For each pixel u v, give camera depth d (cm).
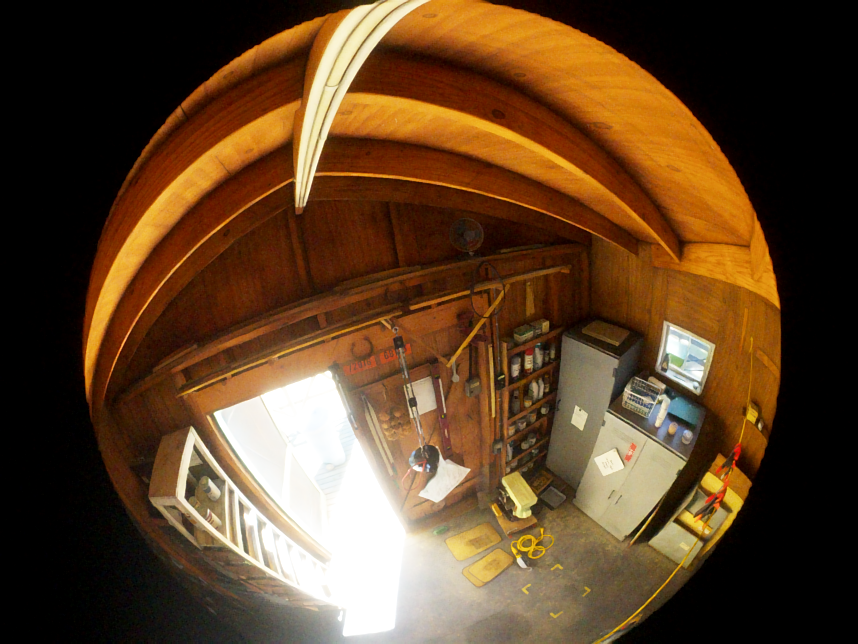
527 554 185.7
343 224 129.8
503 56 19.0
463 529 230.6
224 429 127.8
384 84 23.1
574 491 239.5
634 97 14.1
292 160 58.9
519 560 176.6
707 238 60.5
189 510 55.9
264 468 166.7
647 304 170.1
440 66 24.0
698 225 55.6
